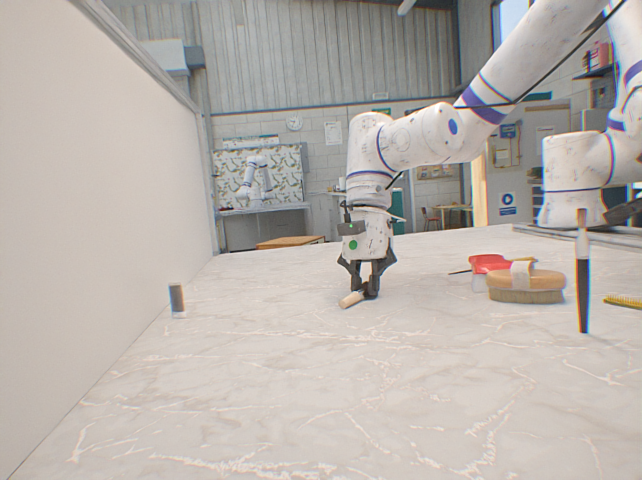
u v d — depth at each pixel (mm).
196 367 627
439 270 1107
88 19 719
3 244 435
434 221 8306
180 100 1432
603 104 4623
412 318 752
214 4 7582
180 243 1210
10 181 458
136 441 447
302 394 515
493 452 376
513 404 449
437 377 525
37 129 523
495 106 851
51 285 516
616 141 1320
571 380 487
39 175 516
